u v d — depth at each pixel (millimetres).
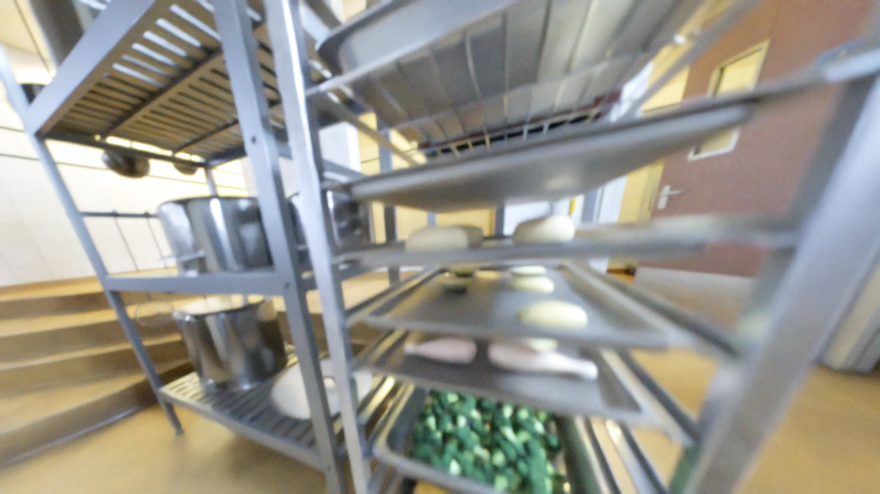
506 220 1496
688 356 1335
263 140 364
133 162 922
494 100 307
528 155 207
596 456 380
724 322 1489
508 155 212
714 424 194
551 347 386
